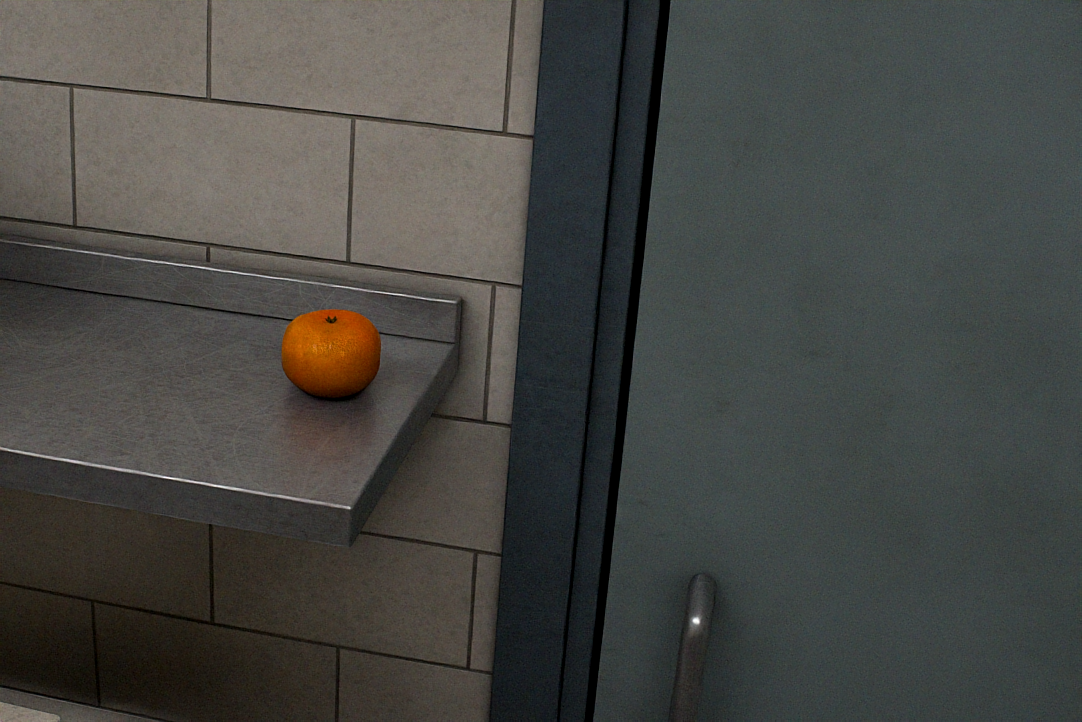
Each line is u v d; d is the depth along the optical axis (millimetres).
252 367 938
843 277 954
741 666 1070
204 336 977
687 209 956
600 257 965
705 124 934
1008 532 997
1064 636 1017
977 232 928
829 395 984
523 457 1025
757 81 919
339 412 888
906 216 932
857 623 1041
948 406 972
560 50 920
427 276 1000
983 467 983
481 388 1023
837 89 912
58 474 809
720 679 1077
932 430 980
